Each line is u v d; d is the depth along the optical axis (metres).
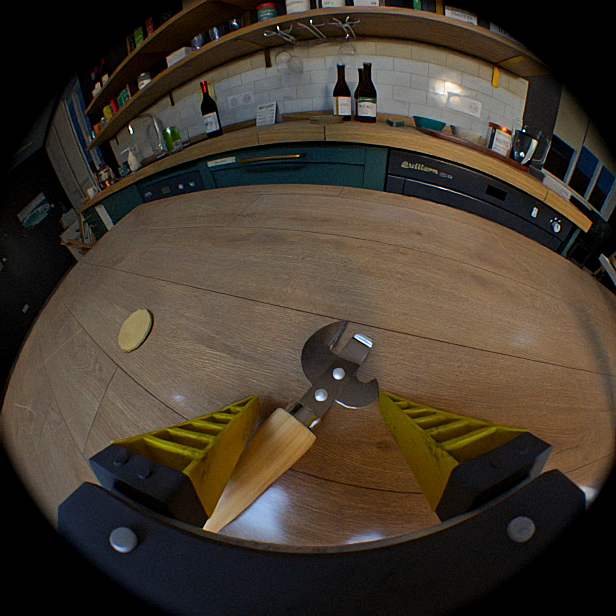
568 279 0.163
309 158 0.428
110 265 0.244
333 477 0.089
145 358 0.138
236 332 0.149
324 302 0.161
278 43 0.368
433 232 0.216
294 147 0.411
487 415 0.095
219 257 0.207
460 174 0.330
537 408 0.086
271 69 0.509
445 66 0.303
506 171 0.248
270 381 0.126
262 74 0.535
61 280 2.034
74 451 0.073
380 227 0.222
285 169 0.475
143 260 0.230
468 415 0.099
